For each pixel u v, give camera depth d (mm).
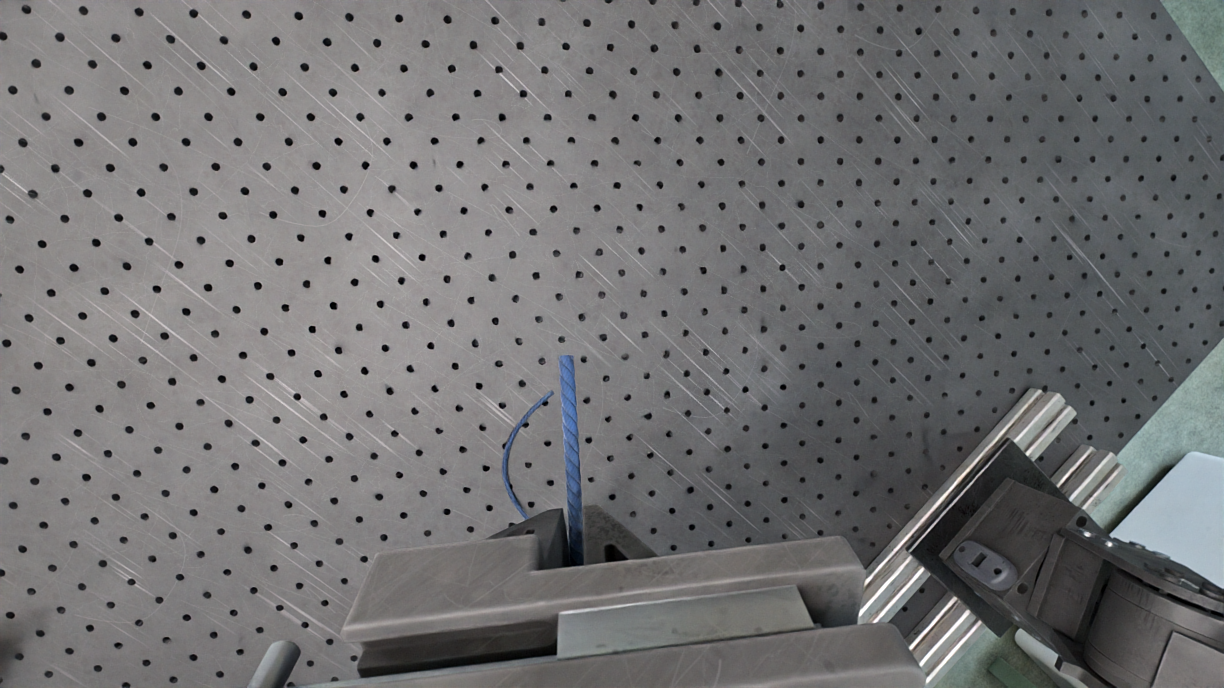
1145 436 1594
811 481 486
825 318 468
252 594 432
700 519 476
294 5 384
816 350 470
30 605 411
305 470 426
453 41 401
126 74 376
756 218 448
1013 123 468
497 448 444
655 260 442
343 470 430
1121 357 513
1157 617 309
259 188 396
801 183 450
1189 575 348
